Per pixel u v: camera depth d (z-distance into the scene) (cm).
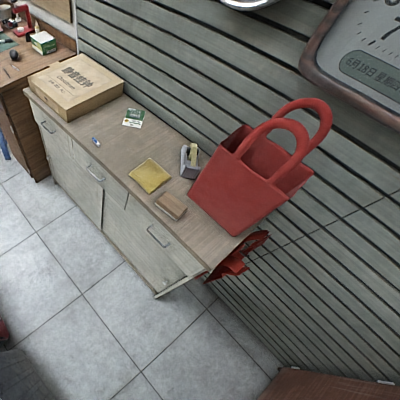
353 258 61.8
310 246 71.3
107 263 151.2
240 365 123.4
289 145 59.9
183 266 82.7
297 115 54.3
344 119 47.1
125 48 86.6
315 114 51.6
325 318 81.8
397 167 44.5
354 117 45.5
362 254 59.2
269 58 52.5
